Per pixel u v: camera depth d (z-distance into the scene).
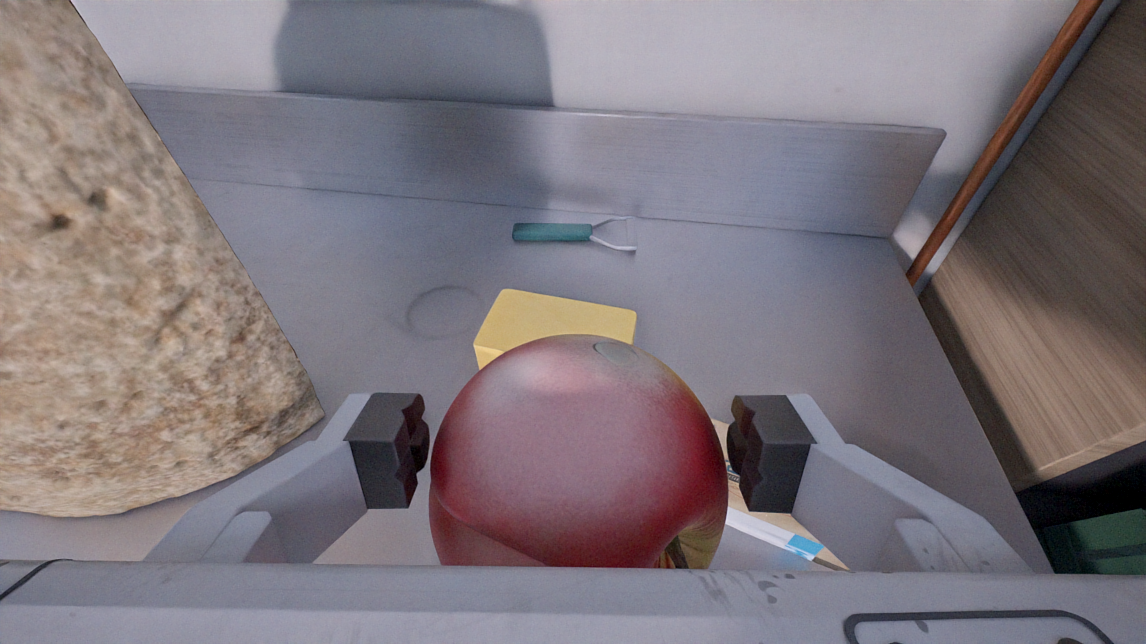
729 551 0.304
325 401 0.390
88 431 0.246
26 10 0.163
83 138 0.185
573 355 0.100
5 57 0.163
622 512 0.083
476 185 0.578
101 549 0.311
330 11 0.493
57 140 0.181
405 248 0.534
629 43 0.465
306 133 0.569
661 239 0.537
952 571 0.062
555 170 0.545
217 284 0.246
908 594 0.052
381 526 0.318
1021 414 0.428
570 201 0.570
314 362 0.419
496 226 0.561
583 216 0.572
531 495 0.083
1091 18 0.362
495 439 0.090
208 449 0.298
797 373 0.402
